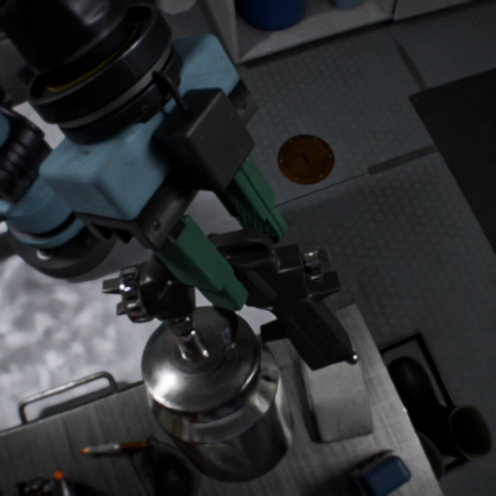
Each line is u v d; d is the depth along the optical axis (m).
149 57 0.216
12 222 0.641
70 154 0.233
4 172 0.553
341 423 0.590
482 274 1.666
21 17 0.192
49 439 0.589
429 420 1.348
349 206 1.743
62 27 0.199
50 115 0.217
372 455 0.594
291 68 1.939
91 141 0.228
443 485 1.430
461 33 2.023
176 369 0.386
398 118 1.869
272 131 1.840
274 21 1.822
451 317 1.614
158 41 0.220
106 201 0.224
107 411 0.605
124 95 0.217
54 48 0.203
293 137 1.829
